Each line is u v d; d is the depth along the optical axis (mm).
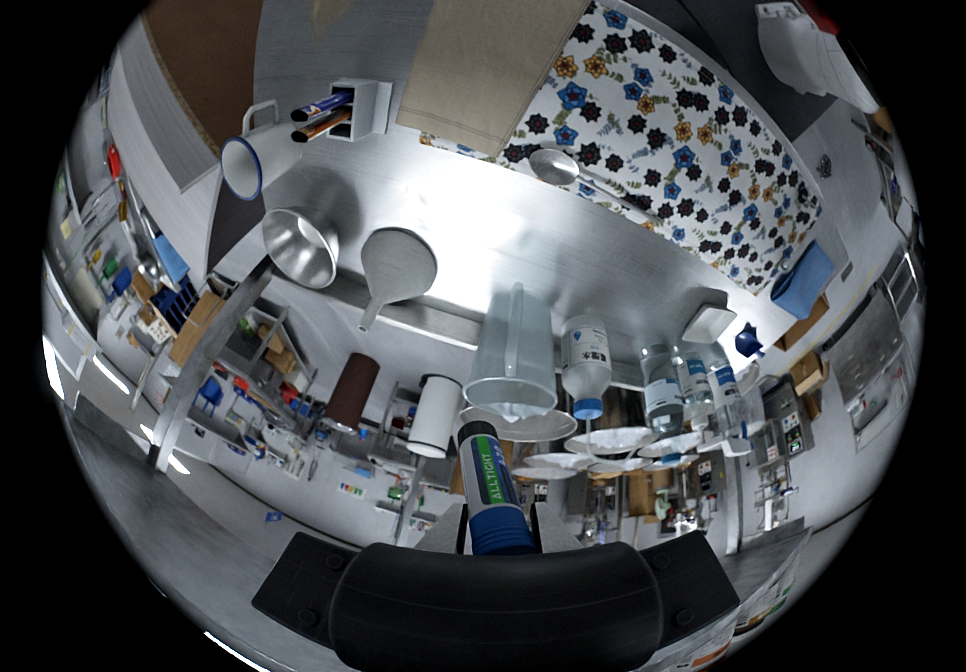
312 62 202
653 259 325
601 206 291
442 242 365
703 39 288
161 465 122
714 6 138
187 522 79
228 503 1723
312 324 2240
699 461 2772
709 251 293
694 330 397
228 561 76
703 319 379
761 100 216
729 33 162
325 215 348
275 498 2946
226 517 1314
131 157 206
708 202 250
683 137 210
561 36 170
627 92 197
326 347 2508
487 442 142
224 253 551
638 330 424
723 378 411
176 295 2113
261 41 166
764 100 212
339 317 2054
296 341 2603
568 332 409
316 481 3508
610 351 474
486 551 72
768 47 128
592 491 3879
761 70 176
